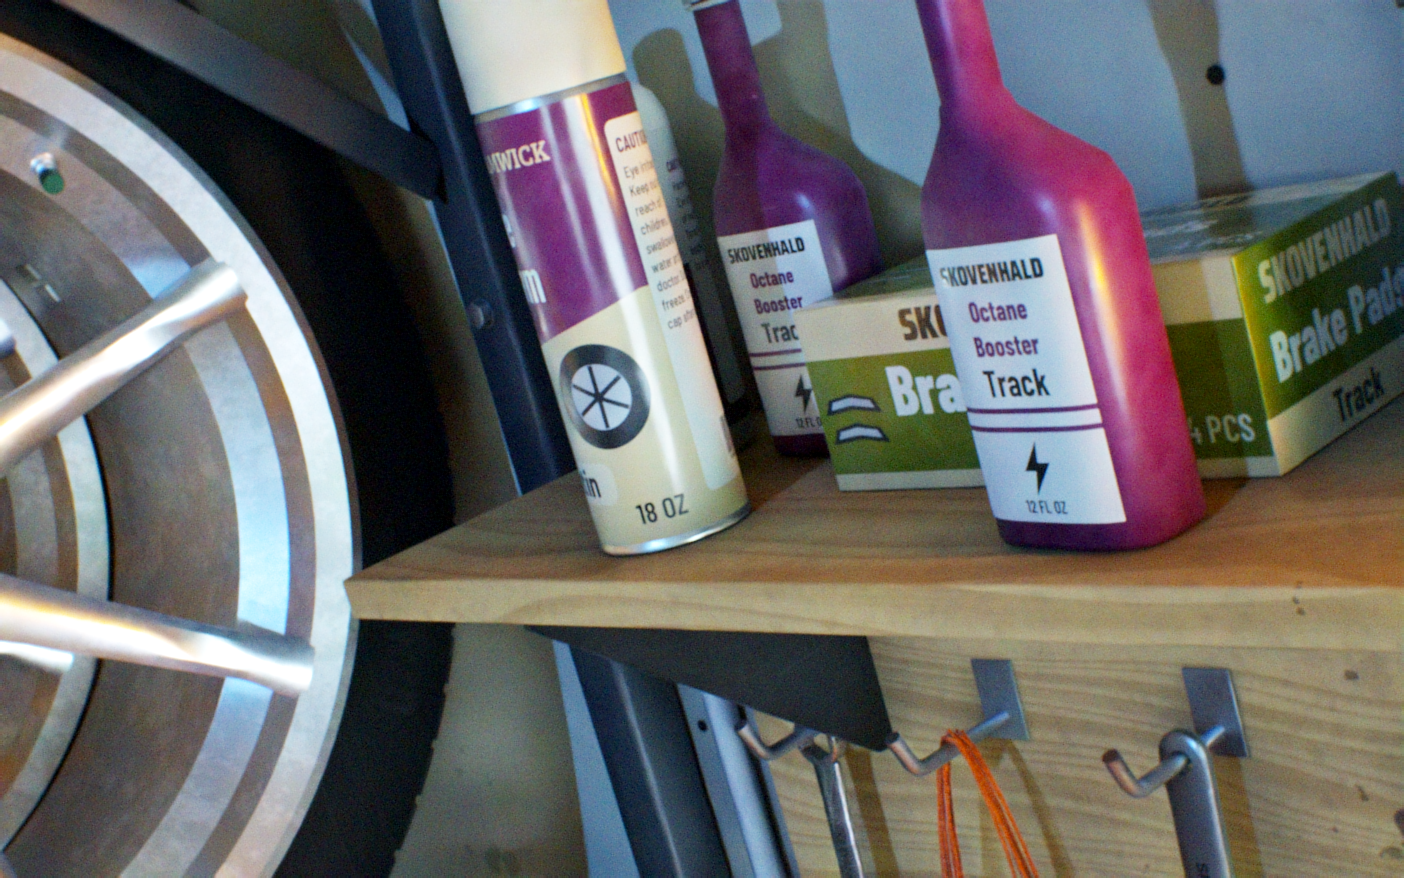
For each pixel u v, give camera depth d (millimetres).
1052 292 609
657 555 792
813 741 1023
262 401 1089
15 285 1220
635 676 1139
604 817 1263
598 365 781
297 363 1076
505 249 1088
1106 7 815
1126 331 611
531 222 774
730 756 1120
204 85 1045
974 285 632
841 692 993
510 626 1263
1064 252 603
